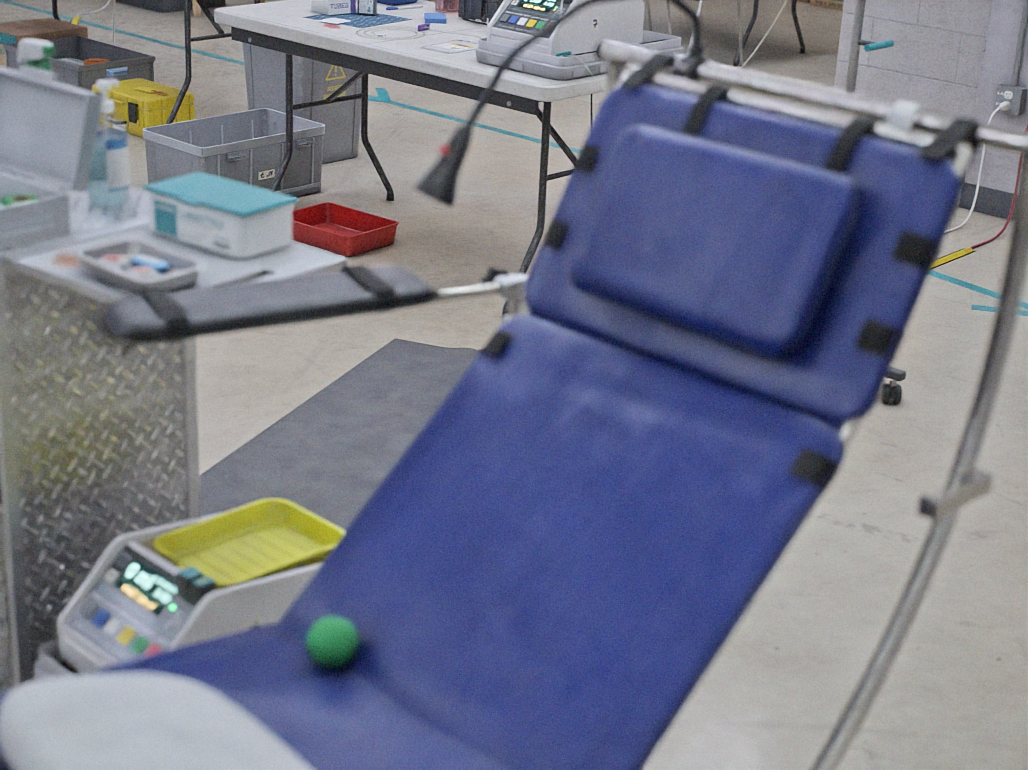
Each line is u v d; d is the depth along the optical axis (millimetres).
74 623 2670
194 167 5948
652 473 2067
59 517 2778
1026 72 6273
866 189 2057
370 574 2164
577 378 2207
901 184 2029
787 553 3800
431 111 7698
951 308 5446
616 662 1935
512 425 2208
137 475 2894
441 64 5004
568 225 2322
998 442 4445
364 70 5282
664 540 2003
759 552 1942
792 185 2051
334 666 2067
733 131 2190
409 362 4774
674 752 3054
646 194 2172
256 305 2289
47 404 2696
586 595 2005
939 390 4772
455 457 2219
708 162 2126
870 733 3141
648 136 2200
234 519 2846
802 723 3162
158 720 1709
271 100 6663
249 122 6459
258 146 6068
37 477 2719
